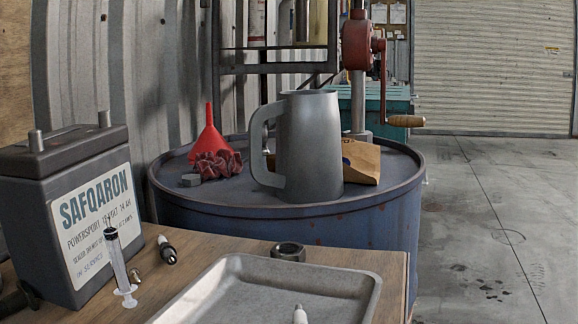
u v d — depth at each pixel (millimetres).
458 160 4222
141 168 860
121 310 271
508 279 1841
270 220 538
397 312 305
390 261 393
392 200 624
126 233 355
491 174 3690
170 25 931
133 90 818
